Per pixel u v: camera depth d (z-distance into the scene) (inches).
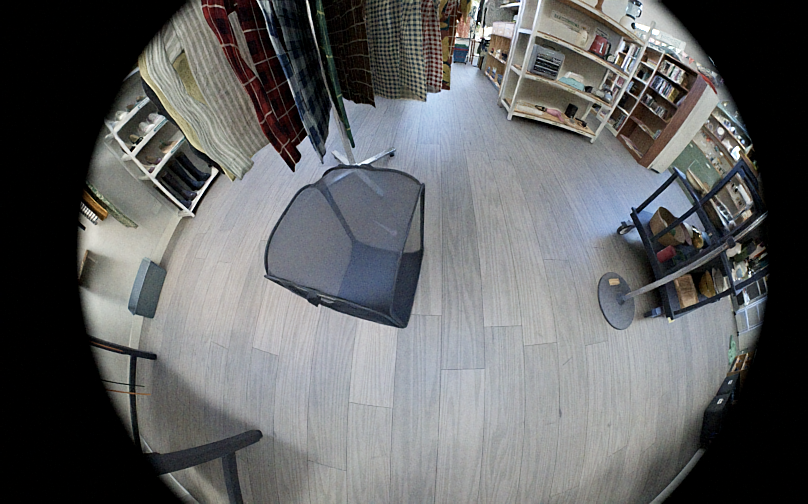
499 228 38.22
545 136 59.16
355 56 12.24
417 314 30.26
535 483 16.00
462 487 17.05
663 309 23.45
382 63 16.75
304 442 19.43
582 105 59.30
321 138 16.69
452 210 40.03
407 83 17.64
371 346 27.73
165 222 33.65
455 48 103.22
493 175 45.85
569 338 27.92
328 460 18.46
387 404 23.76
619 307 28.92
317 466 17.60
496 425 22.08
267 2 3.41
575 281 32.95
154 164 21.88
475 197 41.98
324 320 29.22
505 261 34.81
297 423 20.87
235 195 43.50
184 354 21.88
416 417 22.96
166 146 24.73
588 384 23.68
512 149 52.37
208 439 14.35
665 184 22.27
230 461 9.99
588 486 12.96
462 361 26.94
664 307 22.79
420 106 65.14
